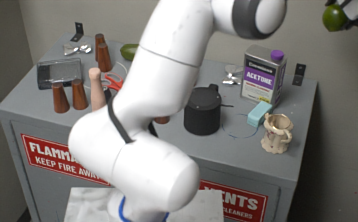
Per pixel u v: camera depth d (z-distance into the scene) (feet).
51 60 5.680
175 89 2.635
